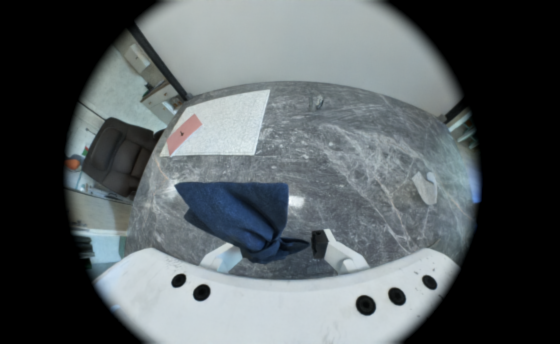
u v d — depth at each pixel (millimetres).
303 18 217
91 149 342
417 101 313
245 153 371
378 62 272
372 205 257
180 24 208
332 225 262
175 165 425
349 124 355
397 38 147
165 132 554
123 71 515
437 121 287
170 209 354
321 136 354
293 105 425
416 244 183
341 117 371
